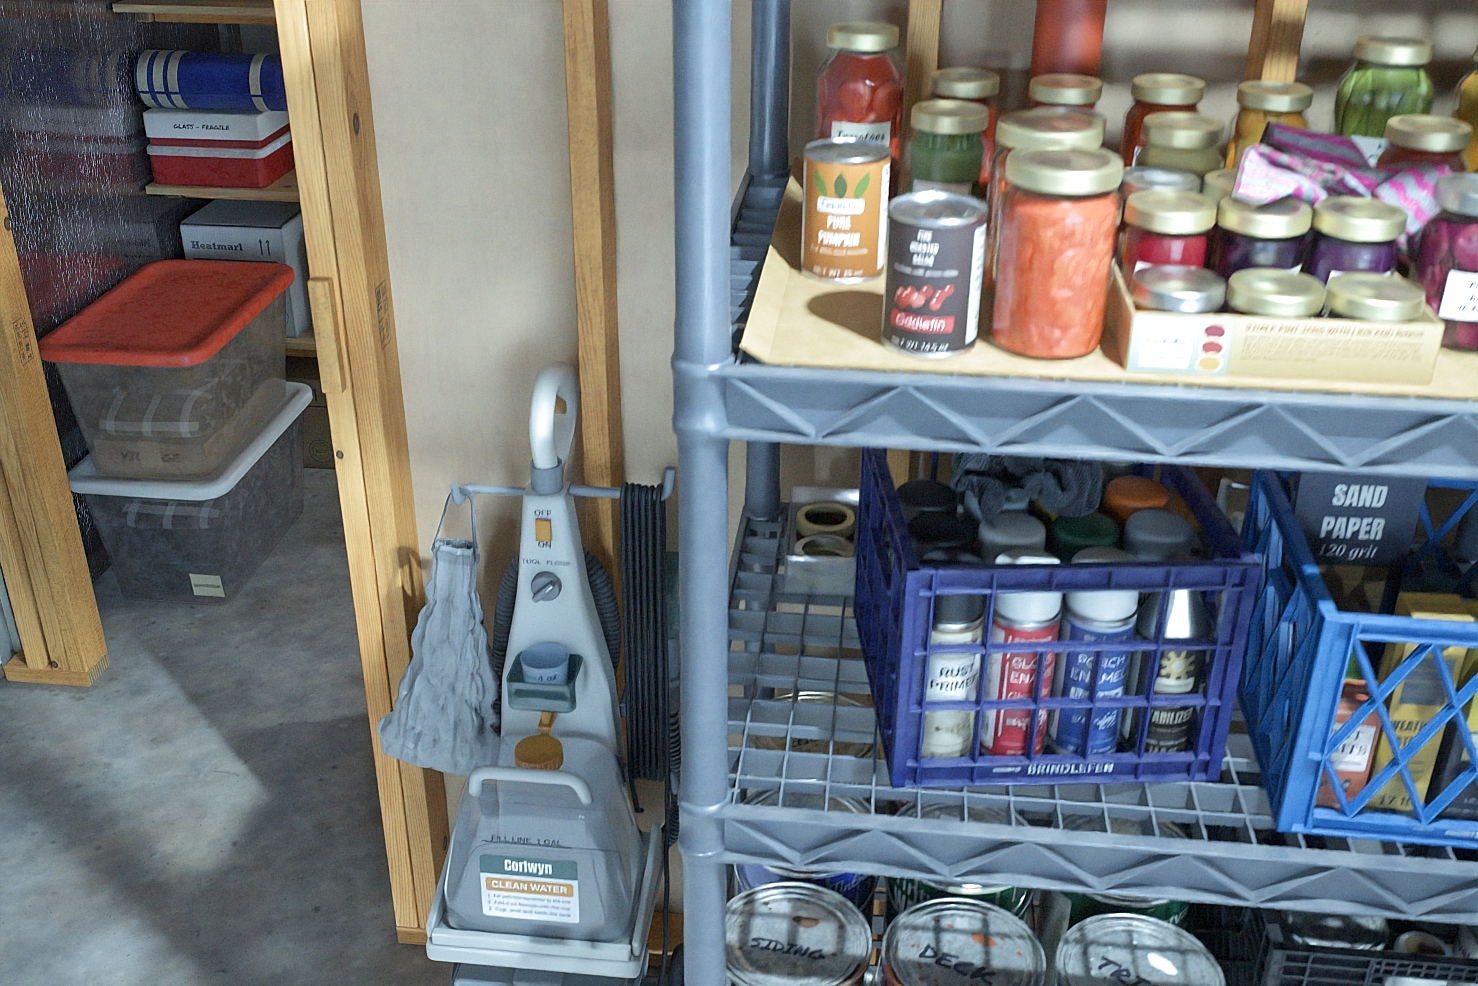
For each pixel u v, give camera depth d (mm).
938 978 1475
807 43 1790
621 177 1894
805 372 1122
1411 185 1232
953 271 1106
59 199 3211
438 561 1937
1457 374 1118
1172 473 1447
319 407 3929
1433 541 1481
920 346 1134
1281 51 1649
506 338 2016
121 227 3476
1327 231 1147
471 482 2128
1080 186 1069
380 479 2039
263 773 2846
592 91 1757
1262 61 1663
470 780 1868
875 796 1360
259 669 3160
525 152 1893
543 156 1893
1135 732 1374
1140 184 1214
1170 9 1725
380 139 1907
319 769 2858
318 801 2772
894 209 1124
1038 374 1117
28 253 3107
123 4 3359
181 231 3699
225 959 2415
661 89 1836
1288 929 1448
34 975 2381
